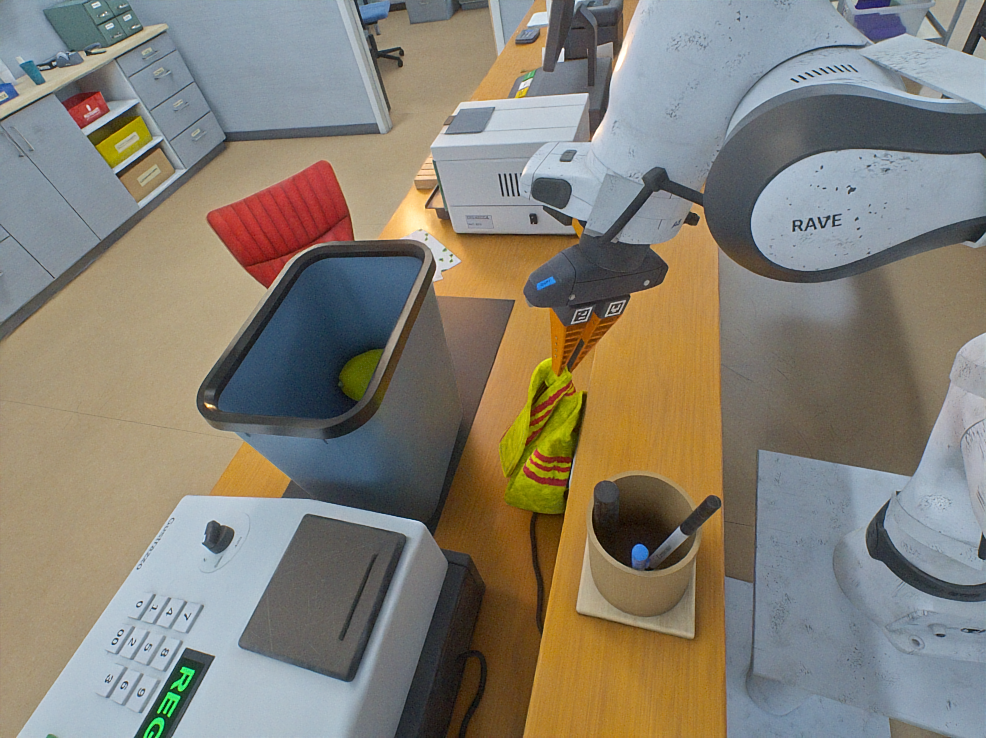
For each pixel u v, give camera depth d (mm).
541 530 666
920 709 604
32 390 2549
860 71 258
